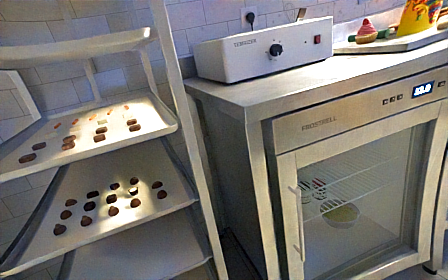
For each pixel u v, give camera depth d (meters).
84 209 0.661
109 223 0.598
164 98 1.139
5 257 0.552
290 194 0.664
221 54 0.727
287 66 0.801
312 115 0.607
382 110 0.684
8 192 1.042
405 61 0.625
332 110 0.624
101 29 0.974
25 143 0.681
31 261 0.512
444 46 0.664
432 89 0.718
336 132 0.651
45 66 0.950
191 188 0.644
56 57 0.495
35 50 0.406
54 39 0.935
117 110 0.875
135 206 0.636
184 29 1.078
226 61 0.728
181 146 1.240
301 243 0.674
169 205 0.620
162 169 0.814
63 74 0.977
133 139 0.505
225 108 0.621
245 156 0.618
